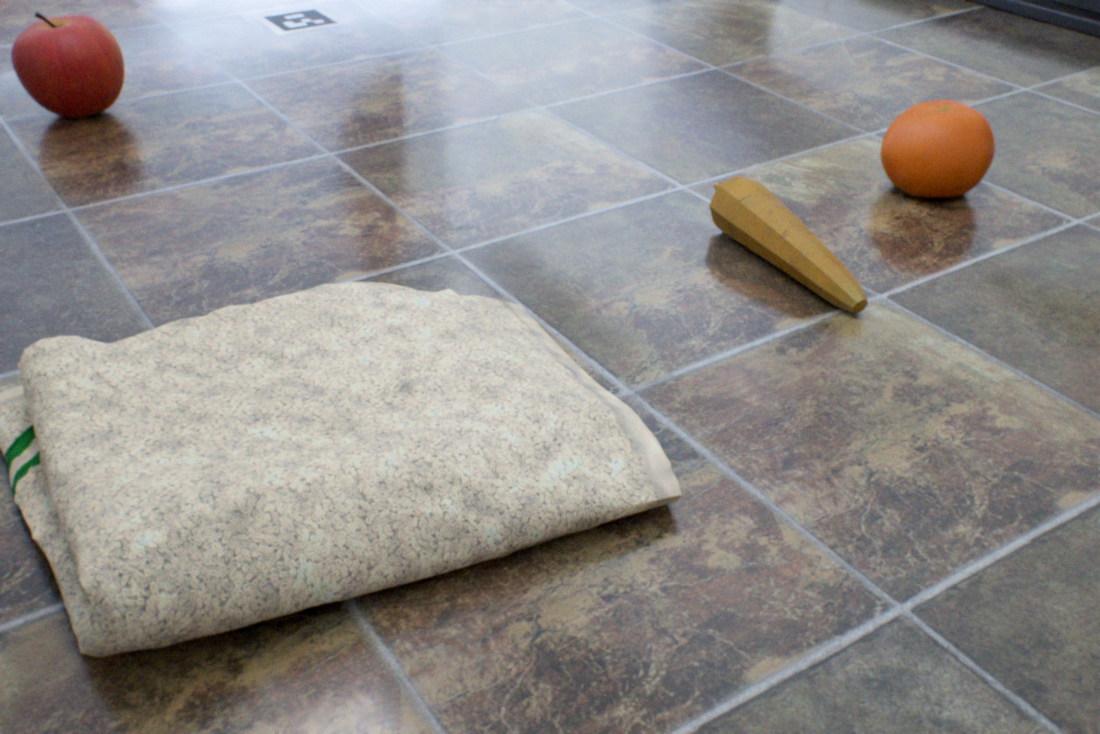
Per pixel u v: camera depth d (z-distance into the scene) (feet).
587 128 2.630
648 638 1.311
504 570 1.402
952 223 2.231
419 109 2.717
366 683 1.252
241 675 1.260
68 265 2.043
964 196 2.337
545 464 1.439
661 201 2.304
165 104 2.715
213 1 3.429
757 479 1.558
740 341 1.857
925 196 2.298
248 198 2.289
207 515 1.275
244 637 1.307
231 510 1.285
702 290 1.998
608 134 2.601
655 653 1.293
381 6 3.421
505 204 2.283
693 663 1.281
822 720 1.217
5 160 2.423
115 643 1.232
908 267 2.077
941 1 3.525
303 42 3.124
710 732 1.202
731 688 1.252
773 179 2.400
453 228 2.190
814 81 2.913
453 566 1.377
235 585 1.257
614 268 2.063
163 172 2.388
